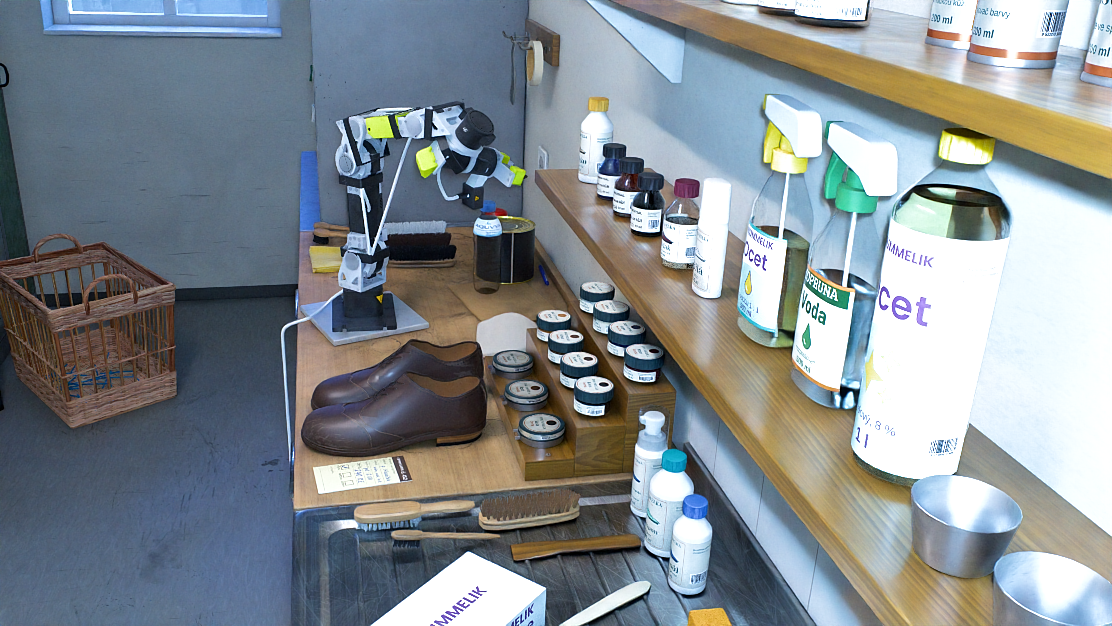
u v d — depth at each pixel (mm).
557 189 1508
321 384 1691
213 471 3133
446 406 1581
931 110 564
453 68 2554
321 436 1560
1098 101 501
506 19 2537
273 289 4485
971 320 699
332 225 2566
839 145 838
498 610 1146
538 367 1760
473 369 1723
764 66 1225
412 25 2491
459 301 2193
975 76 565
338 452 1563
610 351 1623
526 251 2280
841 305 835
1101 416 715
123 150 4121
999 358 821
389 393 1582
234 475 3116
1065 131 464
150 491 3015
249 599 2574
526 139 2652
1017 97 503
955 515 699
